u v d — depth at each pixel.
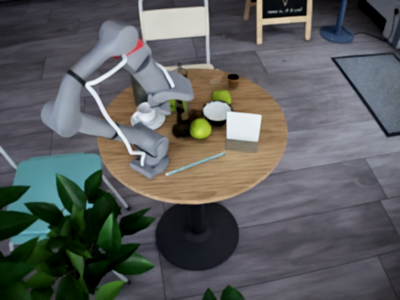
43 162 1.603
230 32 3.180
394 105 2.516
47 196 1.480
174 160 1.227
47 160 1.610
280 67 2.826
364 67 2.821
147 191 1.145
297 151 2.247
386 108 2.495
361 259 1.760
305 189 2.057
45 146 2.314
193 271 1.750
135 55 0.891
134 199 2.035
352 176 2.109
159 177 1.181
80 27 3.314
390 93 2.606
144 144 1.098
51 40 3.182
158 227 1.899
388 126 2.375
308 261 1.767
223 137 1.293
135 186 1.159
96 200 0.703
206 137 1.294
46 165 1.591
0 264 0.387
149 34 1.955
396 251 1.777
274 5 2.886
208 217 1.919
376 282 1.674
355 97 2.582
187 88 1.059
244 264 1.768
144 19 1.908
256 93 1.449
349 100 2.560
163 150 1.118
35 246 0.535
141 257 0.685
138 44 0.887
